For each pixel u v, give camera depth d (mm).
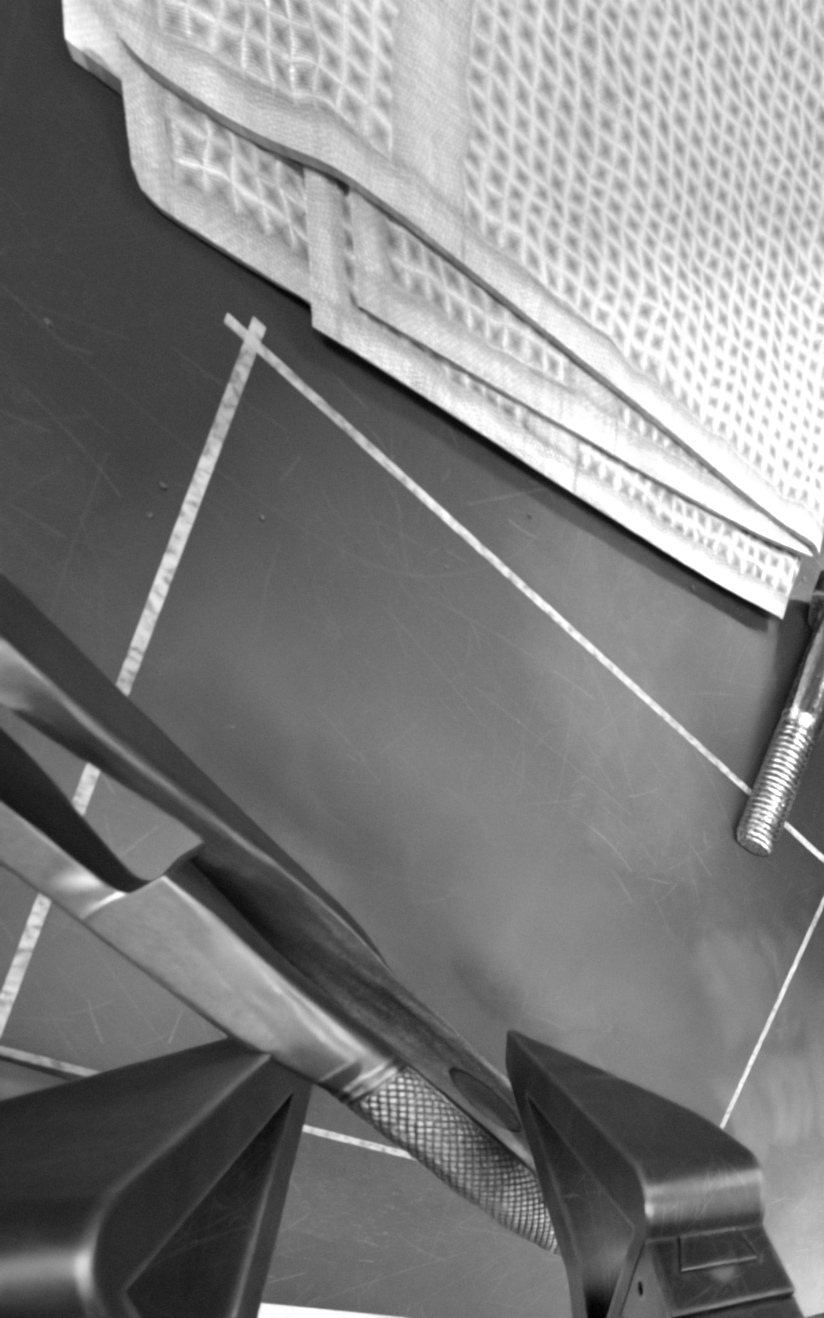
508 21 146
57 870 70
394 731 194
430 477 181
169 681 164
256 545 166
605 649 219
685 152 171
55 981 169
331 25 133
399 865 205
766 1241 85
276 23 132
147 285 144
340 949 101
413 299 158
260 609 170
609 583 214
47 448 143
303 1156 215
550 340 171
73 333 141
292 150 139
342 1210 227
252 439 160
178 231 144
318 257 150
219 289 150
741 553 224
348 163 141
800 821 284
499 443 182
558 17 150
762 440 204
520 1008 240
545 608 206
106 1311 51
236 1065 82
